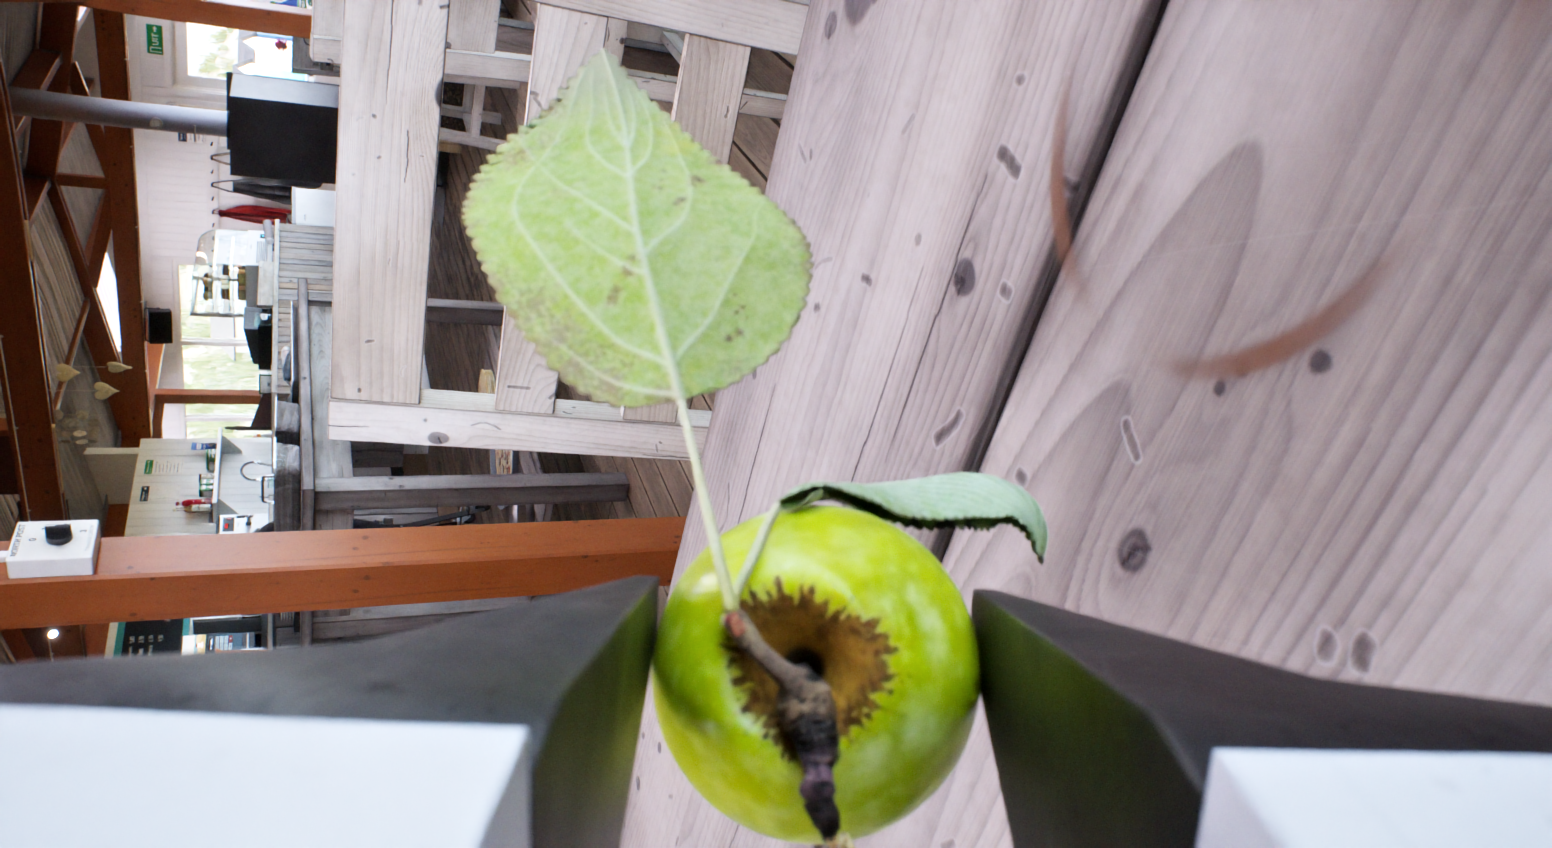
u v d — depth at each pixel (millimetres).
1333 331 188
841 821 103
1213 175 212
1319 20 190
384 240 814
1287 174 196
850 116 346
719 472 450
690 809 481
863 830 105
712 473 457
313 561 2070
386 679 63
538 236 117
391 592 2163
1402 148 176
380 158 781
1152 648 85
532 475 3051
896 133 320
